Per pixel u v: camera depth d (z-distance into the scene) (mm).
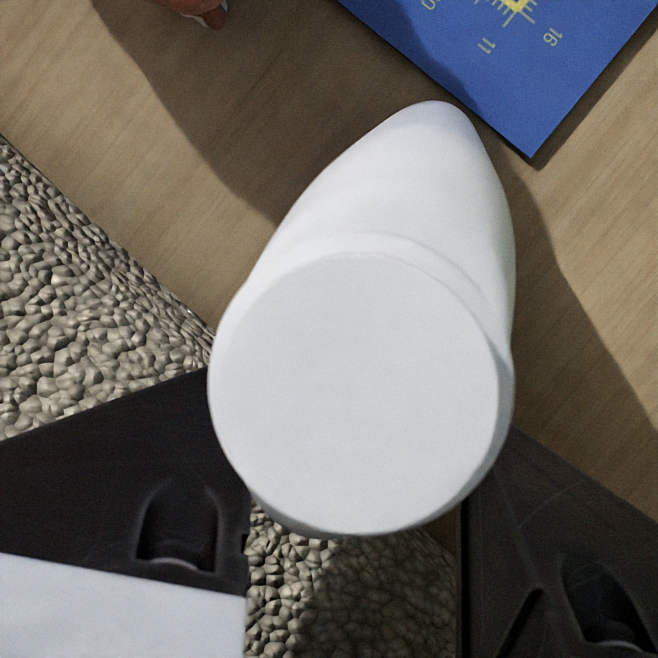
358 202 118
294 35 226
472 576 161
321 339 96
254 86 228
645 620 130
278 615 199
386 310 95
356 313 95
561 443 232
